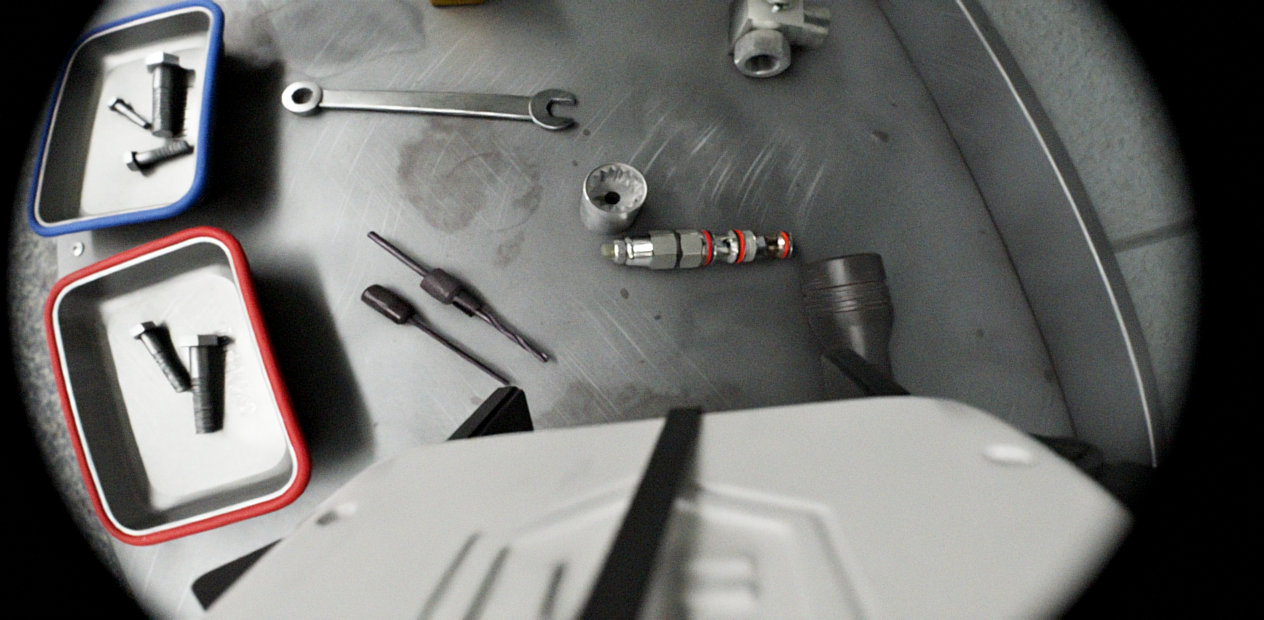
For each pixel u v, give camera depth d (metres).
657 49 0.325
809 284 0.272
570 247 0.291
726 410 0.280
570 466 0.067
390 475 0.074
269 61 0.299
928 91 0.341
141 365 0.243
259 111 0.291
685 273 0.294
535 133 0.304
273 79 0.296
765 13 0.292
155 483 0.231
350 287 0.274
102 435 0.221
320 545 0.057
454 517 0.059
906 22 0.335
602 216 0.262
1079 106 0.258
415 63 0.307
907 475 0.053
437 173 0.293
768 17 0.292
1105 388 0.269
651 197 0.302
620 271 0.291
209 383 0.239
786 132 0.321
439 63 0.309
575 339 0.280
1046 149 0.270
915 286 0.307
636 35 0.326
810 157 0.319
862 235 0.310
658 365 0.281
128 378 0.241
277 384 0.225
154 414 0.238
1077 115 0.261
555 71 0.315
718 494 0.057
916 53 0.337
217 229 0.237
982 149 0.313
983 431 0.059
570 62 0.317
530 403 0.271
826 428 0.067
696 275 0.295
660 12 0.332
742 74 0.327
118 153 0.265
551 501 0.059
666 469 0.058
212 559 0.236
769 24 0.295
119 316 0.247
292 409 0.225
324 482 0.252
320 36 0.306
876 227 0.313
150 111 0.272
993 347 0.303
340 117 0.295
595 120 0.310
